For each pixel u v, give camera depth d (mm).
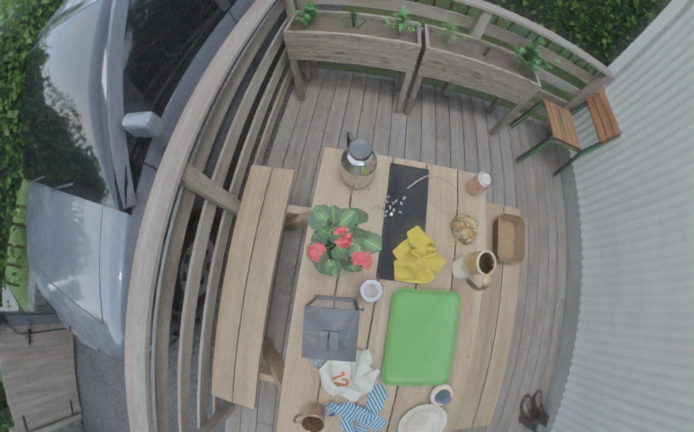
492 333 1005
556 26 1612
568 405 957
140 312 556
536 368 1306
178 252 836
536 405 1166
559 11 1422
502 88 1287
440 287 792
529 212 1642
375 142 1767
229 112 1273
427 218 856
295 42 1267
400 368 713
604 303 1029
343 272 805
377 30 1245
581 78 1201
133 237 732
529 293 1474
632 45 678
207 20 854
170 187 665
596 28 1342
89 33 407
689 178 434
